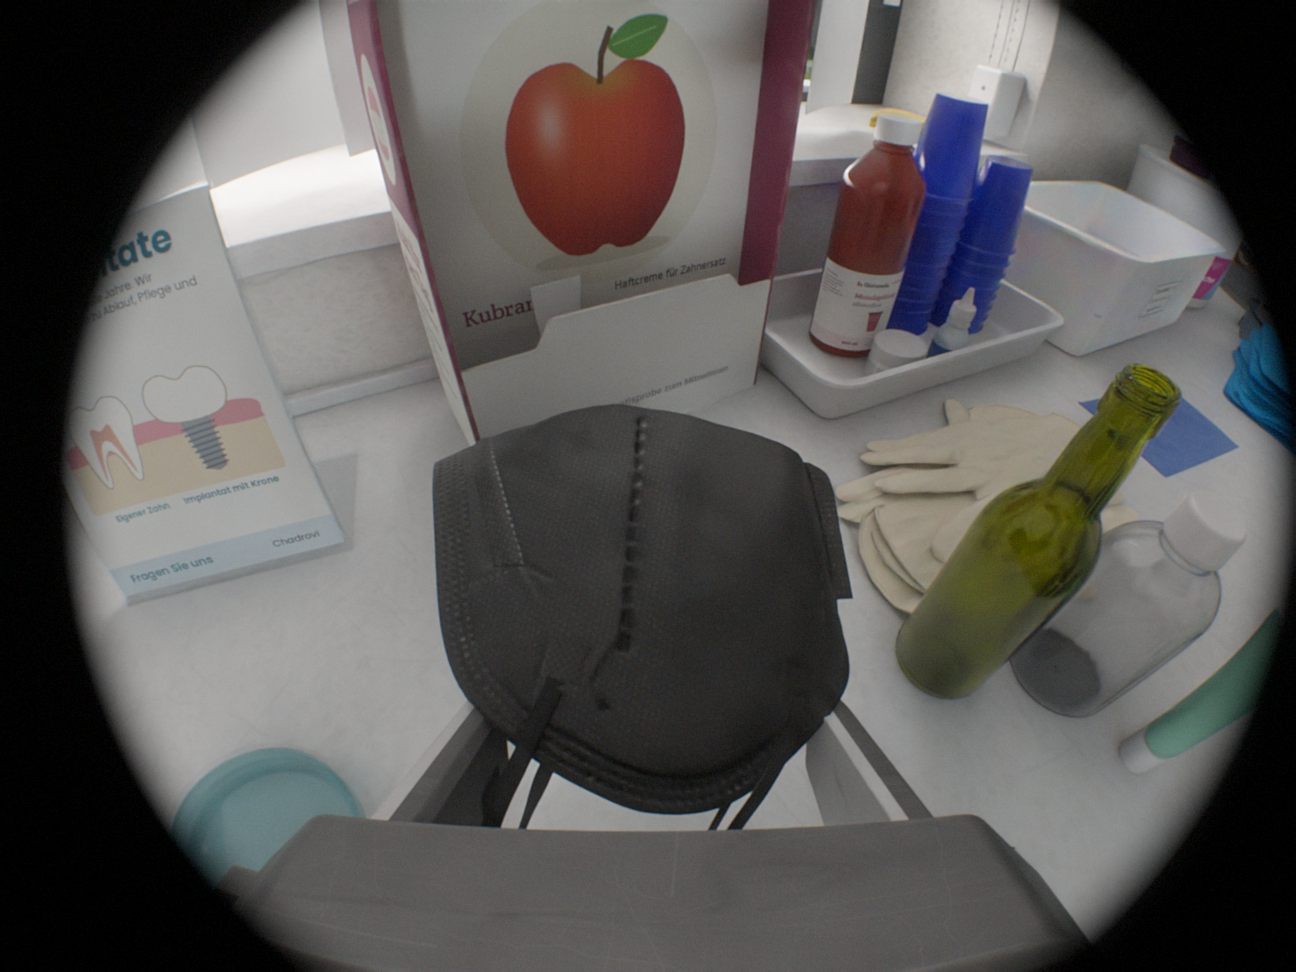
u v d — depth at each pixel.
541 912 0.053
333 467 0.370
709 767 0.108
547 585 0.126
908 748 0.252
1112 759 0.245
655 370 0.381
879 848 0.063
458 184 0.268
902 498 0.350
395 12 0.202
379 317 0.403
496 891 0.056
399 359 0.433
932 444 0.381
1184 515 0.190
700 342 0.387
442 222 0.276
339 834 0.061
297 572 0.307
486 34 0.228
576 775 0.109
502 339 0.342
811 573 0.134
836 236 0.429
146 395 0.236
